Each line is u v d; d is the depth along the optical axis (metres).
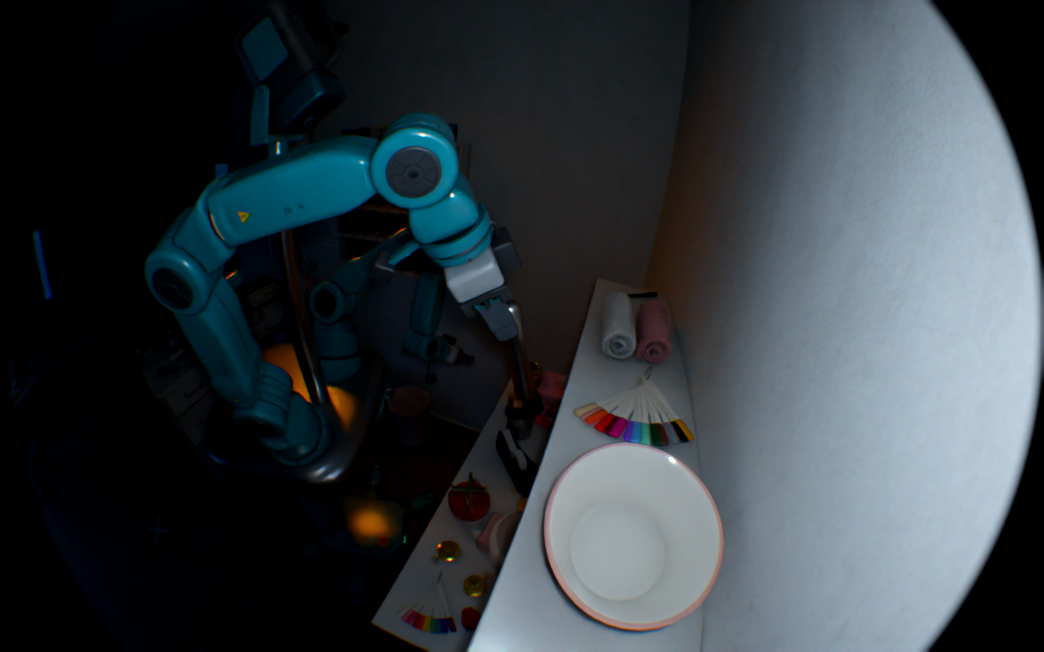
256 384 0.378
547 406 0.949
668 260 0.785
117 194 2.211
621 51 0.824
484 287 0.296
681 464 0.237
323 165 0.191
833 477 0.107
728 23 0.332
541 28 0.850
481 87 1.019
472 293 0.297
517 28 0.869
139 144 1.862
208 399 1.036
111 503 0.556
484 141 1.120
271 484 0.492
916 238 0.070
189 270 0.192
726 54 0.370
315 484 0.510
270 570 0.886
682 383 0.423
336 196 0.212
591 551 0.210
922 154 0.053
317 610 0.815
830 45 0.103
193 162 3.837
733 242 0.355
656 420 0.333
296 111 0.352
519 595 0.180
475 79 1.008
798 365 0.178
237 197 0.180
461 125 1.111
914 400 0.064
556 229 1.204
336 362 0.741
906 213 0.075
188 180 3.882
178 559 0.646
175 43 0.548
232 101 1.315
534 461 0.798
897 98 0.057
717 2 0.367
